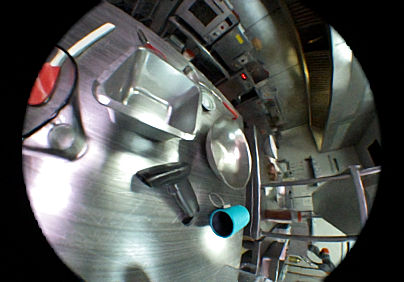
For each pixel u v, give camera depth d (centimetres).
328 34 45.6
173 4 72.4
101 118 15.9
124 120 14.9
